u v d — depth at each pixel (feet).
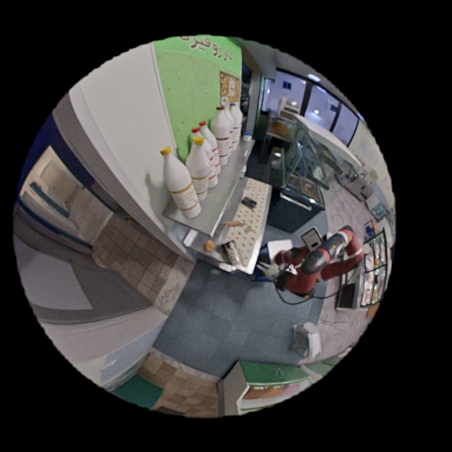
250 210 3.439
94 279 3.094
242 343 3.591
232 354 3.340
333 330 2.484
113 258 5.910
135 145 0.841
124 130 0.655
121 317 2.488
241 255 2.806
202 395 1.844
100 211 7.905
